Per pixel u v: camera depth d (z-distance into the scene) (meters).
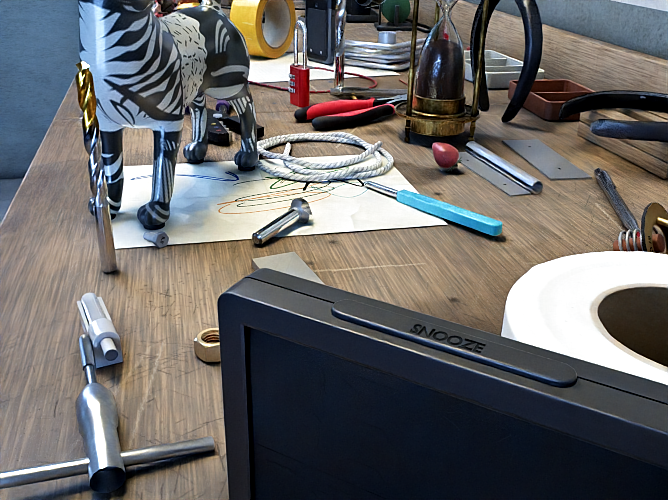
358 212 0.552
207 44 0.540
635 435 0.170
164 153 0.507
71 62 3.034
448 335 0.199
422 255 0.486
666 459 0.168
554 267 0.354
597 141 0.734
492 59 1.064
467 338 0.197
